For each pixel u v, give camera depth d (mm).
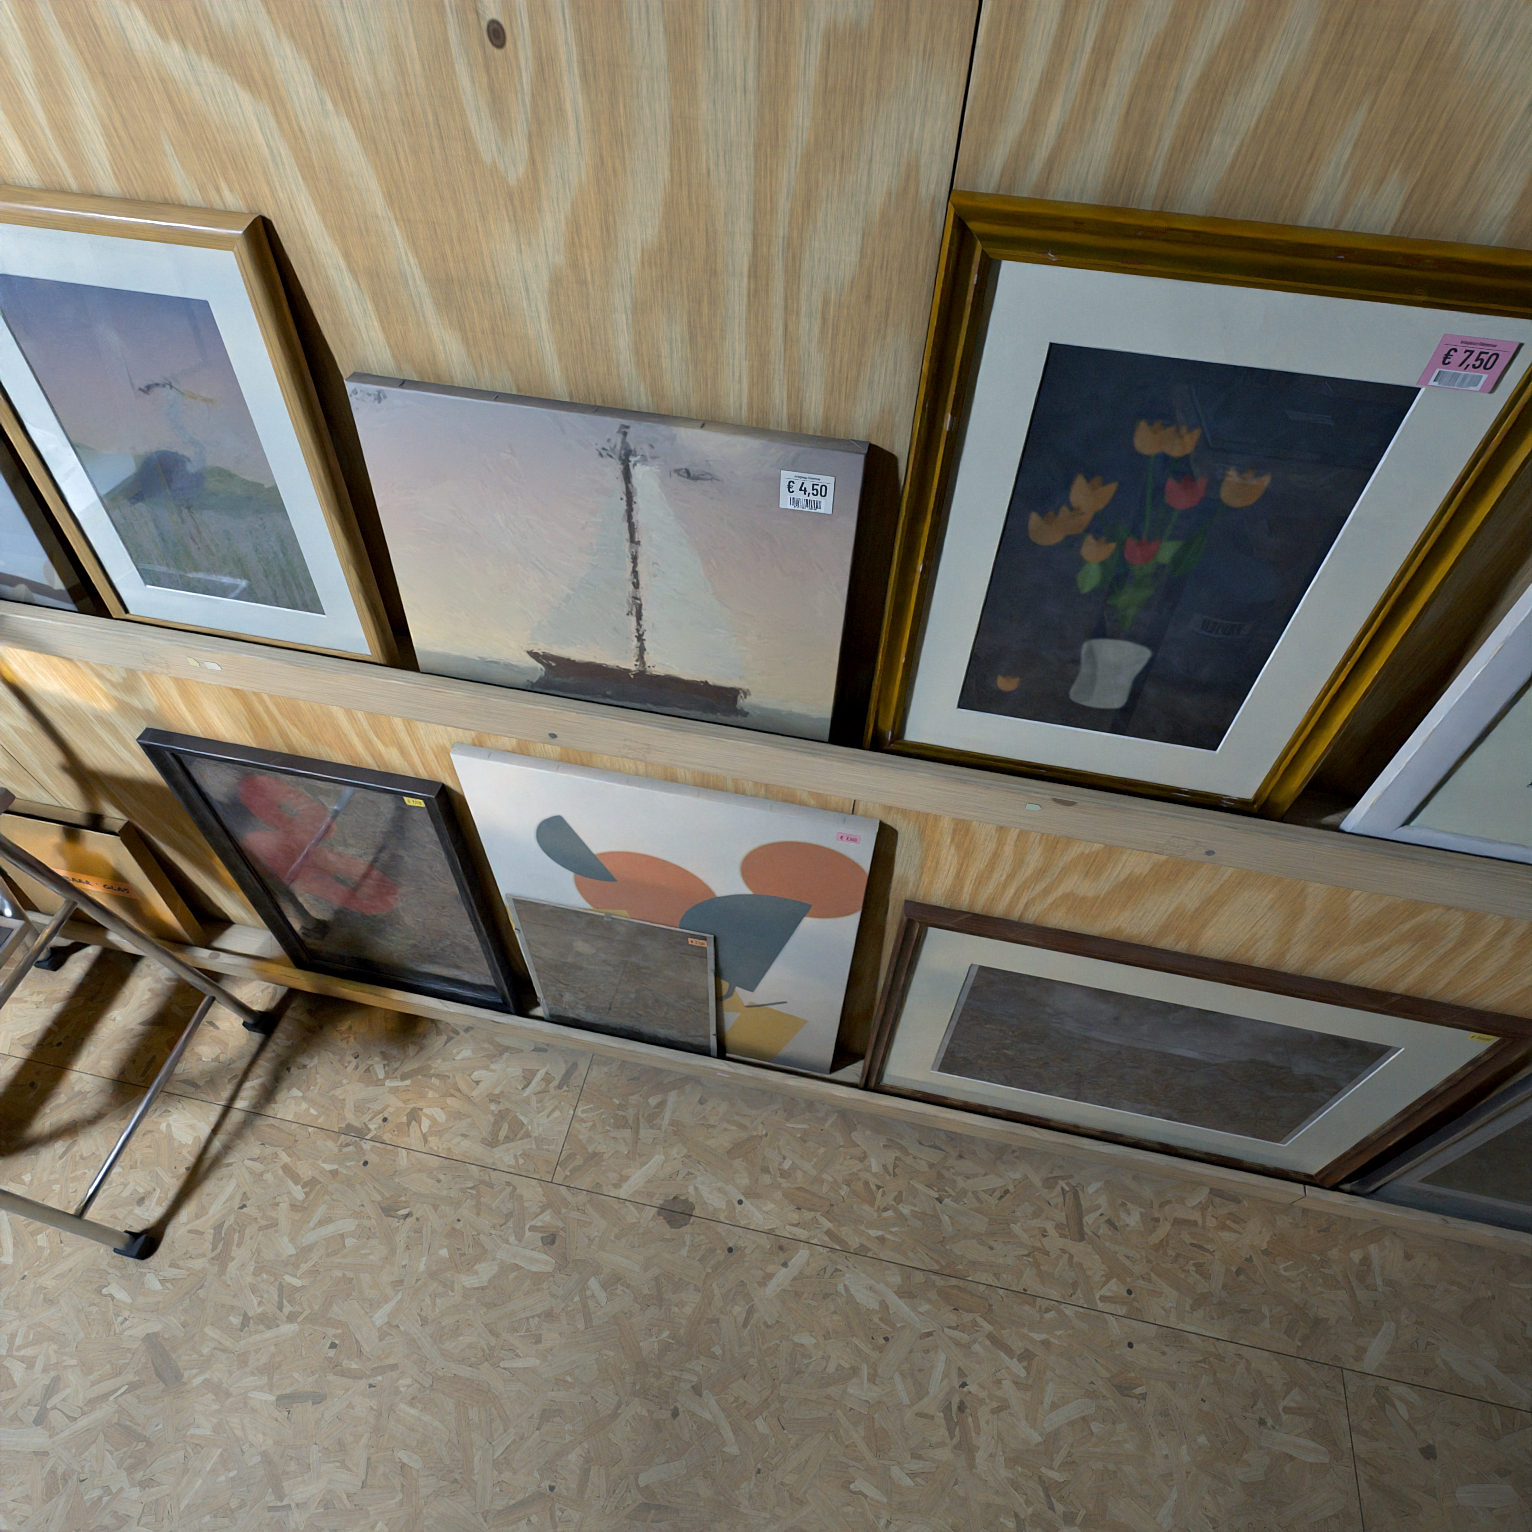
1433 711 722
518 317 664
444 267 646
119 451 809
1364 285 522
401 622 954
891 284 593
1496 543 644
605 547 770
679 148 557
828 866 1108
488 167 588
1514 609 648
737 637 804
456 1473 1298
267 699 1118
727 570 761
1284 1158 1450
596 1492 1288
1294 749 766
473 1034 1674
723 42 511
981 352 598
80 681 1174
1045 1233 1493
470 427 720
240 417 758
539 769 1084
